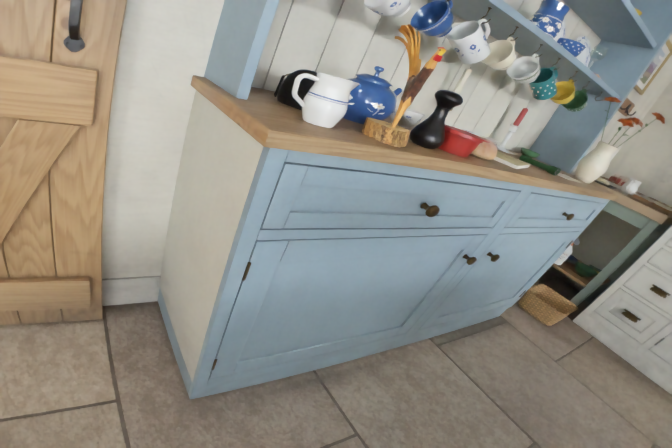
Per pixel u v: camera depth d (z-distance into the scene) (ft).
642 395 4.710
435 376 4.060
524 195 3.057
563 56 3.113
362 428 3.151
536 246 4.203
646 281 5.326
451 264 3.336
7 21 1.631
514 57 2.773
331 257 2.362
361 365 3.915
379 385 3.709
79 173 2.374
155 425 2.617
